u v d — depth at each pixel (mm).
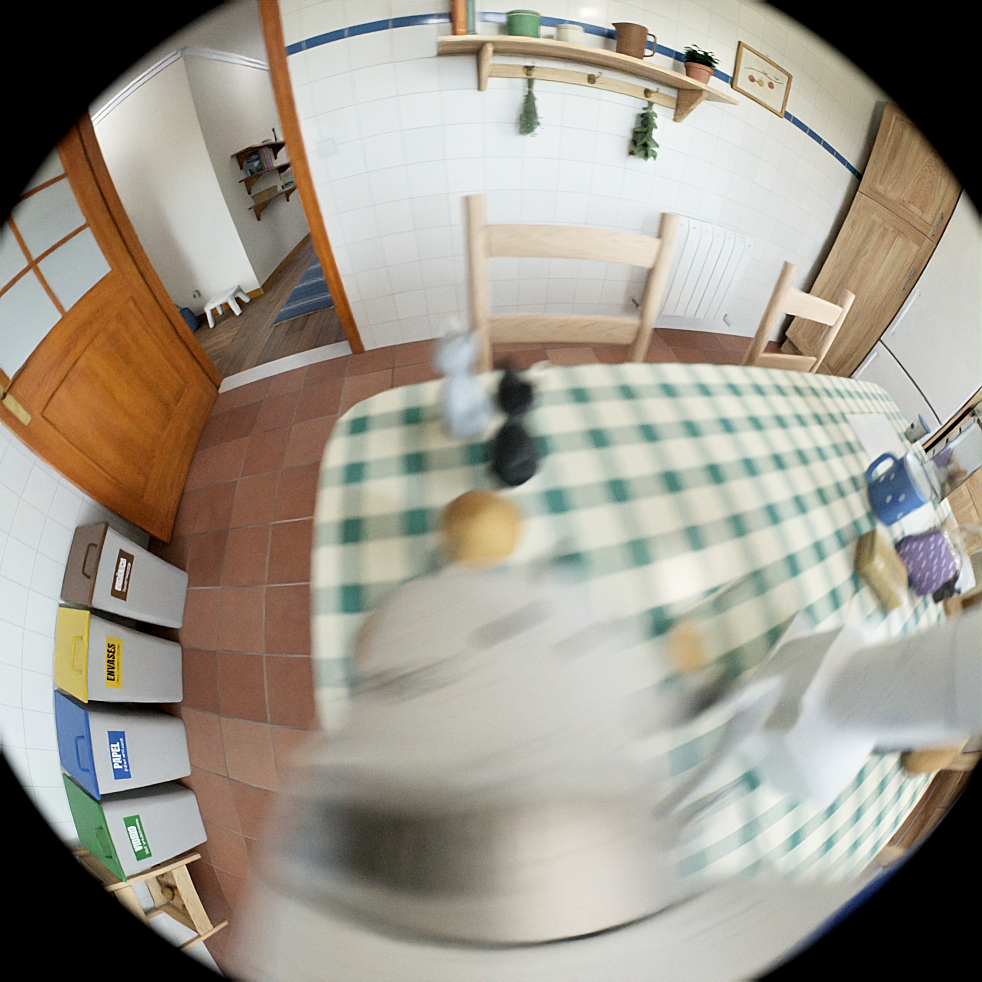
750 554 247
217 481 1175
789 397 359
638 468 294
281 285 2195
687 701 60
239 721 705
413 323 1476
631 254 433
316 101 457
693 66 310
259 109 1100
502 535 210
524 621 62
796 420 335
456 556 215
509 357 1488
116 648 480
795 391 367
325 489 286
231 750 643
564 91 562
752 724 58
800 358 542
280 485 1159
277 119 1441
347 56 328
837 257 884
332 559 253
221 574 966
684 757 168
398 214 976
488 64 421
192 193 1076
